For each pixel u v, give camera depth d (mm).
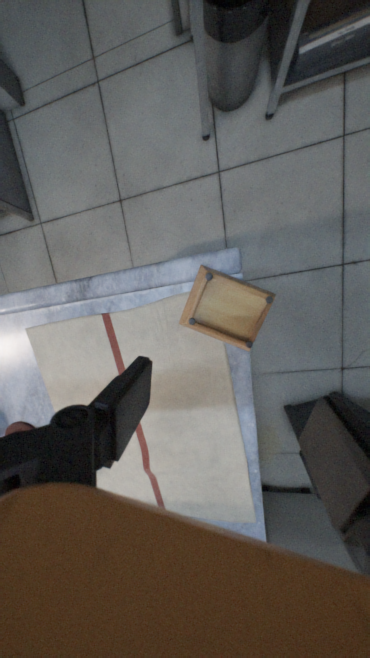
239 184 1073
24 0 1074
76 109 1142
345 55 786
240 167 1056
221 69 823
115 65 1061
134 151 1134
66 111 1154
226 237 1142
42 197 1293
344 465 67
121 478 447
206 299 280
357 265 1054
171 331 349
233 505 405
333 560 981
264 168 1037
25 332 409
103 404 65
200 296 274
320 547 1037
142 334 360
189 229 1169
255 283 1166
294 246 1089
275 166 1027
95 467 67
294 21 635
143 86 1058
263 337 1225
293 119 972
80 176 1219
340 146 962
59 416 63
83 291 359
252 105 990
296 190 1032
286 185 1035
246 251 1138
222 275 274
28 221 1347
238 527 416
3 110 1205
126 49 1036
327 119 949
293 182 1027
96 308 367
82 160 1197
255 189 1065
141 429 407
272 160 1023
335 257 1064
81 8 1034
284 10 790
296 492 1416
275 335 1209
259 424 1356
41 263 1398
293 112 967
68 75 1112
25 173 1279
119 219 1232
